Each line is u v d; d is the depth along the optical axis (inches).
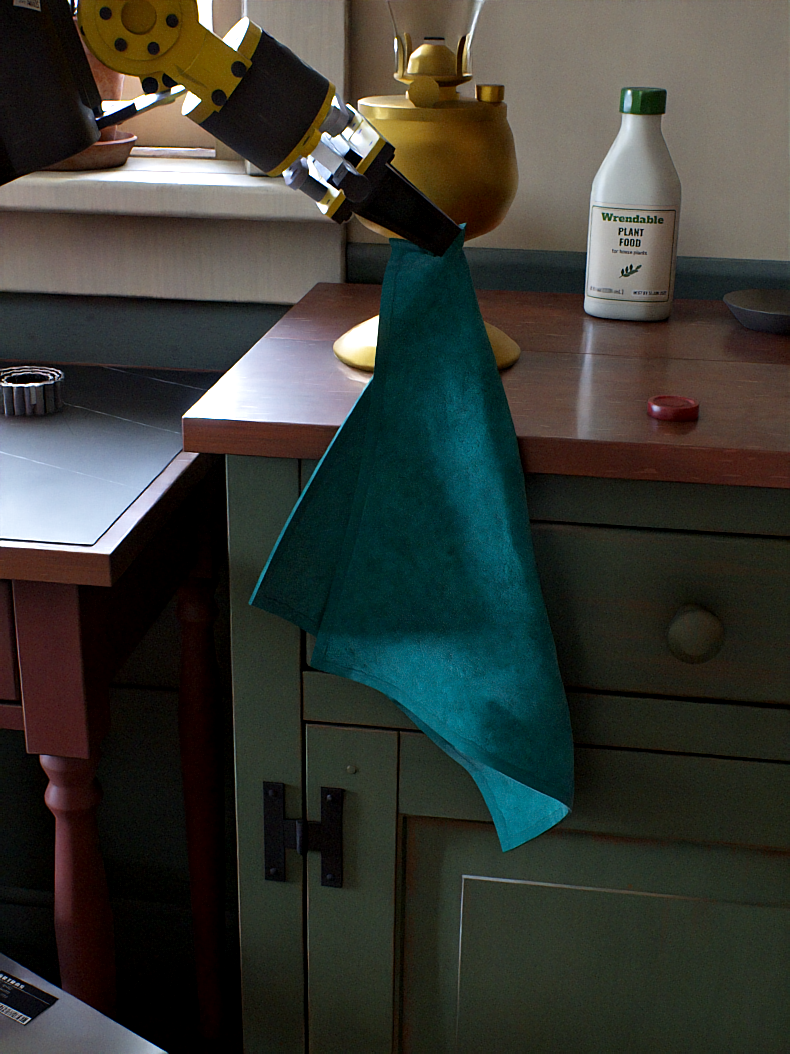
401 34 44.91
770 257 45.73
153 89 26.50
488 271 46.89
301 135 27.37
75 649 35.50
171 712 54.87
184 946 58.38
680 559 32.58
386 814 36.13
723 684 33.53
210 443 32.39
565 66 44.56
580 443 31.14
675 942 36.30
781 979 36.24
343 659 33.52
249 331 48.99
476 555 31.40
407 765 35.55
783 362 37.84
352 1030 38.74
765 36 43.41
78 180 45.28
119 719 55.32
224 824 52.37
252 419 32.12
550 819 33.64
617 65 44.33
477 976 37.55
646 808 35.01
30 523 34.48
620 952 36.65
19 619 35.43
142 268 48.07
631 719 34.21
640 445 30.97
